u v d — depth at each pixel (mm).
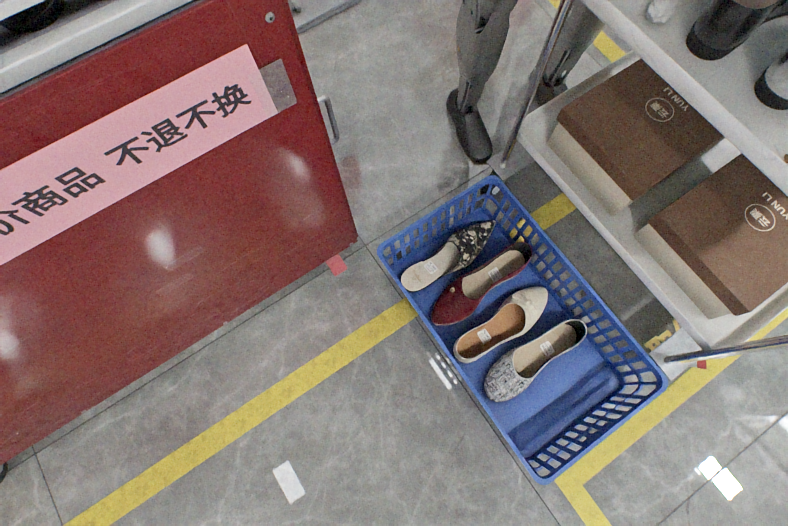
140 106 364
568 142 798
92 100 338
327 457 872
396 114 1119
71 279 490
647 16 535
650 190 825
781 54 476
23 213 383
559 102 886
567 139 795
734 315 687
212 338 948
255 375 923
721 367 917
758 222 701
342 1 1213
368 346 938
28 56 299
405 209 1037
